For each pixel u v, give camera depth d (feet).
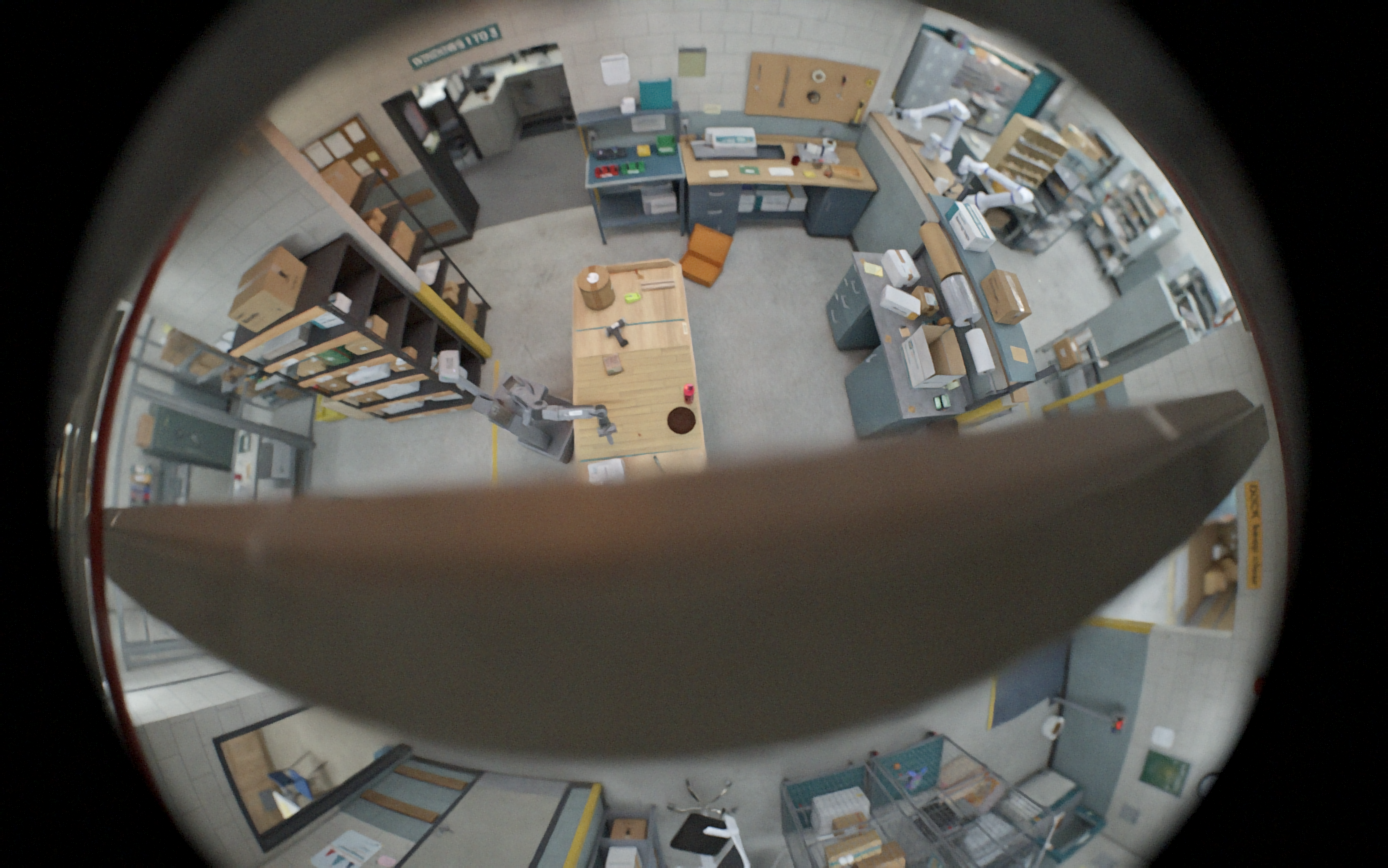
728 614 0.598
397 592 0.604
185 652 3.610
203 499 8.207
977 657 0.556
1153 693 3.838
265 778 6.161
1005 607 0.575
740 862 5.349
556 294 11.406
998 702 8.199
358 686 0.553
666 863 7.434
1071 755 6.218
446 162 9.530
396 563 0.750
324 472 10.291
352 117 5.445
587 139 8.936
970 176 10.266
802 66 6.636
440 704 0.556
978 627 0.571
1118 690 5.325
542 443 9.093
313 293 4.420
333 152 6.168
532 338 11.084
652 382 7.712
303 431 9.976
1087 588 0.565
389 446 10.446
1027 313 4.816
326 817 3.772
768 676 0.572
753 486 0.890
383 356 6.560
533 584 0.622
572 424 9.624
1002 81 10.125
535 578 0.704
